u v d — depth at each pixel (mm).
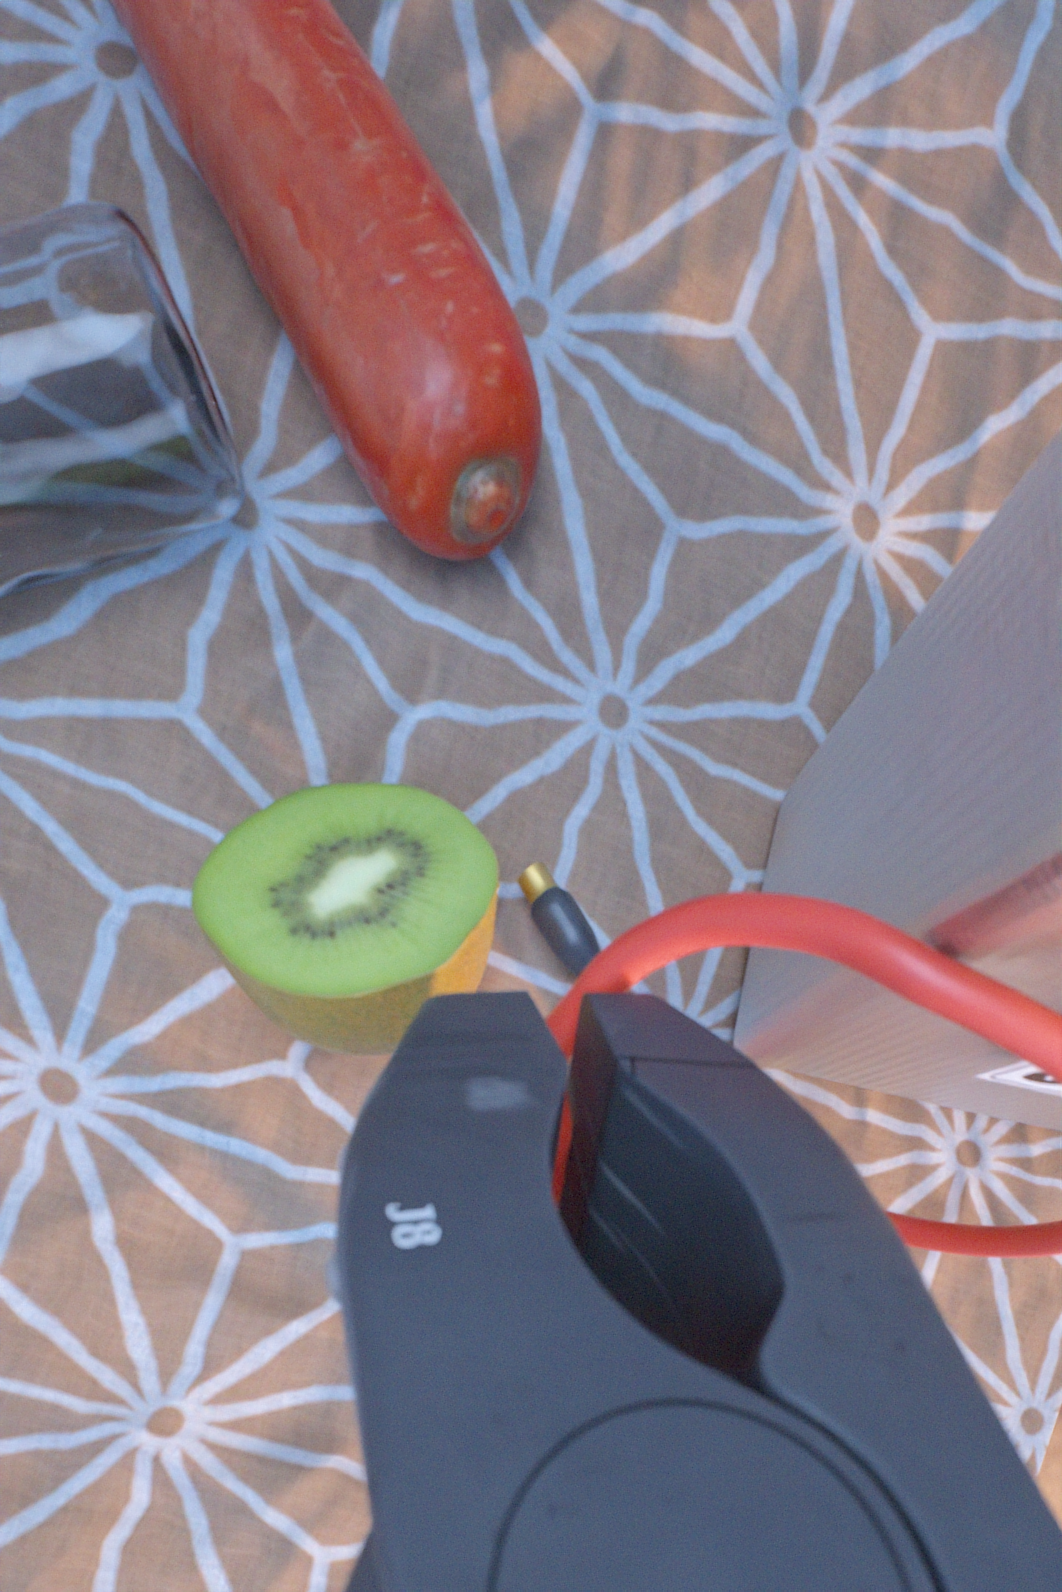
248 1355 206
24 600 192
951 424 228
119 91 192
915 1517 83
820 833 177
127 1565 204
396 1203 96
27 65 189
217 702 200
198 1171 203
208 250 196
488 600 209
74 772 195
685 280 215
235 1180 204
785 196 218
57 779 195
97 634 195
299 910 169
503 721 211
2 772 193
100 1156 199
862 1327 96
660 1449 83
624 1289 149
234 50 163
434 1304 88
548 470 210
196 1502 205
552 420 210
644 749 217
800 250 219
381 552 205
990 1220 242
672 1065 125
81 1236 199
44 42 189
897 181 222
